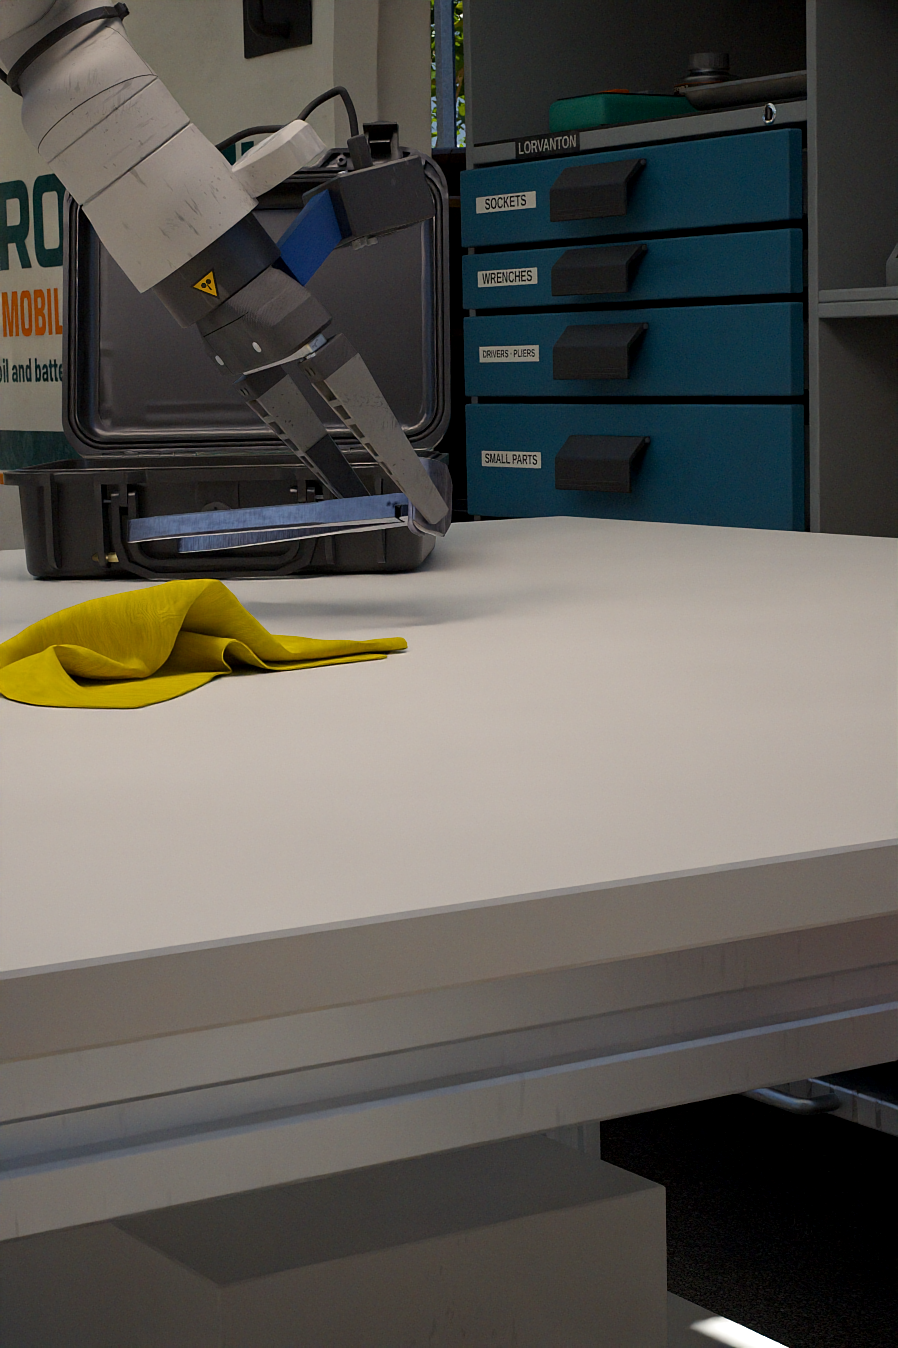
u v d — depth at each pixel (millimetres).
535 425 2887
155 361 1895
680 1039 714
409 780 852
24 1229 614
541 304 2860
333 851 732
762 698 1032
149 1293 1484
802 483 2548
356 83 2916
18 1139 622
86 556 1674
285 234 1371
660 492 2711
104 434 1888
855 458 2558
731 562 1699
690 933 695
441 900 662
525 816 780
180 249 1314
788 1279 2879
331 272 1896
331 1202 1545
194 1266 1441
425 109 3007
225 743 944
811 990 745
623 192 2672
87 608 1137
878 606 1388
